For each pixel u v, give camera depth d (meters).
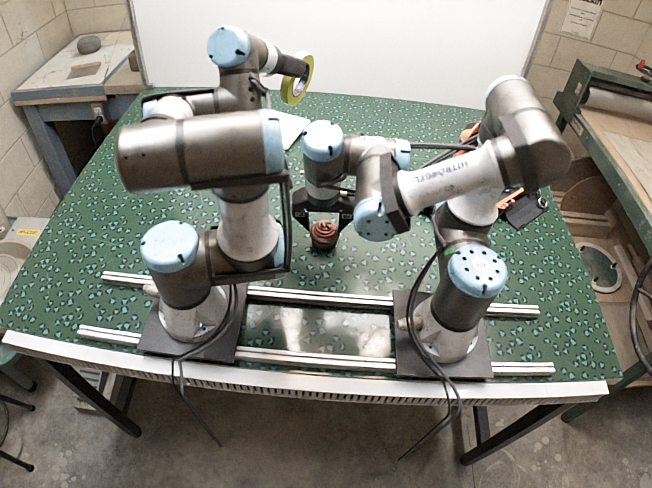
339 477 1.345
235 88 0.561
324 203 0.695
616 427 1.449
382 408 1.530
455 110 1.321
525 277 0.850
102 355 0.682
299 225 0.921
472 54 1.190
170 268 0.552
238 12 1.139
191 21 1.162
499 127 0.472
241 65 0.553
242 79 0.558
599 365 0.704
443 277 0.606
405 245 0.896
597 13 1.711
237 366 0.688
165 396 1.508
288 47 1.225
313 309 0.775
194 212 0.933
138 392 1.507
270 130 0.389
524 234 0.940
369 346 0.727
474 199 0.593
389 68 1.258
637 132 1.479
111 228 0.887
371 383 0.682
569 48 1.891
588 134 1.431
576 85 1.477
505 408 1.531
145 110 0.544
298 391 0.677
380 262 0.860
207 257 0.576
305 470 1.357
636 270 1.676
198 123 0.382
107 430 1.386
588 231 1.787
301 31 1.181
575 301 0.810
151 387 1.527
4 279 1.230
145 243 0.570
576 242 1.794
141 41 1.212
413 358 0.686
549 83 2.073
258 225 0.511
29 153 1.751
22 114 1.650
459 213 0.615
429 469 1.369
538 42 1.107
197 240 0.579
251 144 0.386
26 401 1.410
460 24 1.119
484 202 0.590
